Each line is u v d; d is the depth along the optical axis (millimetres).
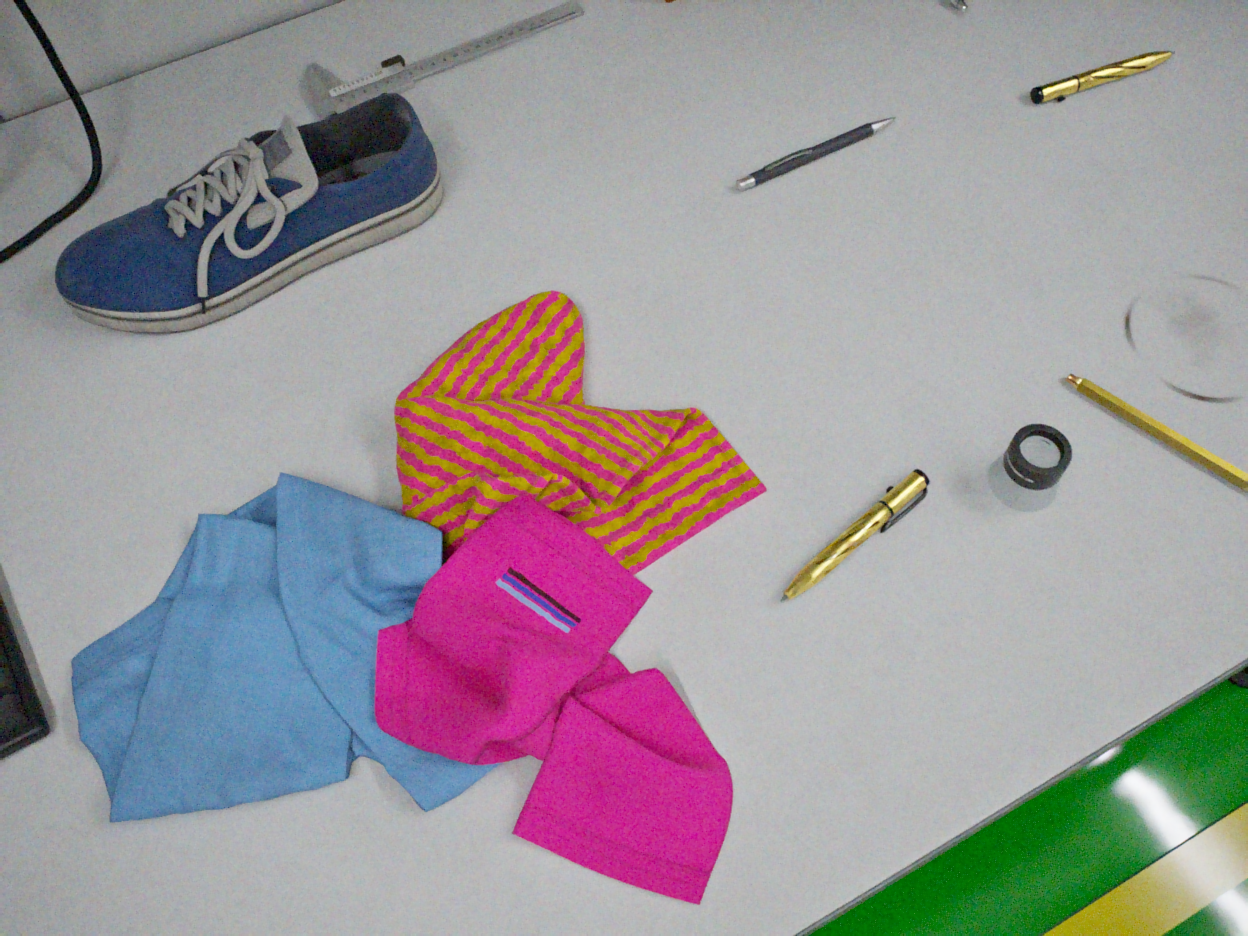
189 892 649
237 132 926
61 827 666
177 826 666
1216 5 988
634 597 727
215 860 657
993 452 780
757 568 741
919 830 662
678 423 764
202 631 704
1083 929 1366
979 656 711
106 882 651
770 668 709
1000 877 1395
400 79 943
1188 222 874
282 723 685
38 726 681
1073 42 967
